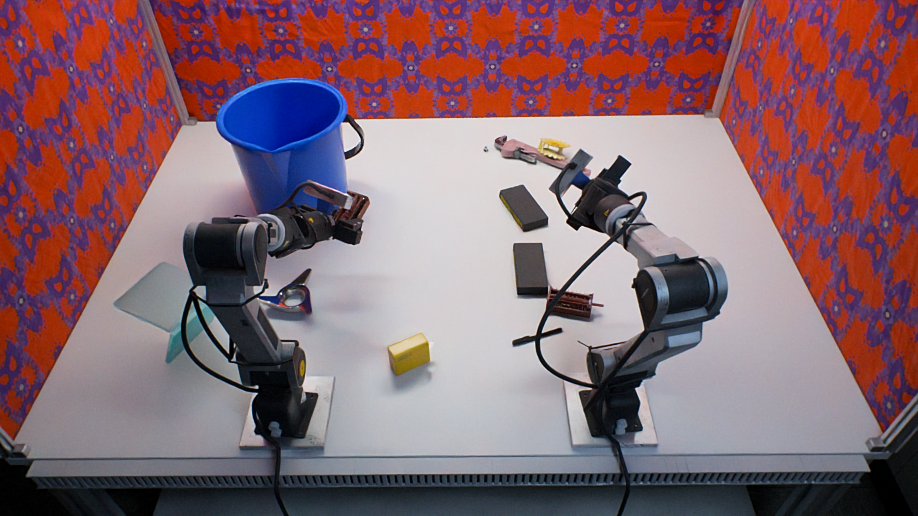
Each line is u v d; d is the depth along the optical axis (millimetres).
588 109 1821
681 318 819
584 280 1387
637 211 909
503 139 1733
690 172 1645
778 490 1882
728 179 1623
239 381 1219
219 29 1661
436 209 1560
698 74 1746
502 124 1814
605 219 950
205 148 1757
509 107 1817
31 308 1189
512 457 1103
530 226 1495
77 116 1338
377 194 1605
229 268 880
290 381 1045
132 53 1565
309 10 1626
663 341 828
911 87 1040
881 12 1112
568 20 1643
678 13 1630
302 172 1368
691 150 1712
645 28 1657
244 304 862
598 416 1067
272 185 1384
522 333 1288
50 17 1254
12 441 1107
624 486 1651
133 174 1564
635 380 1036
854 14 1188
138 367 1245
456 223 1523
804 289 1358
